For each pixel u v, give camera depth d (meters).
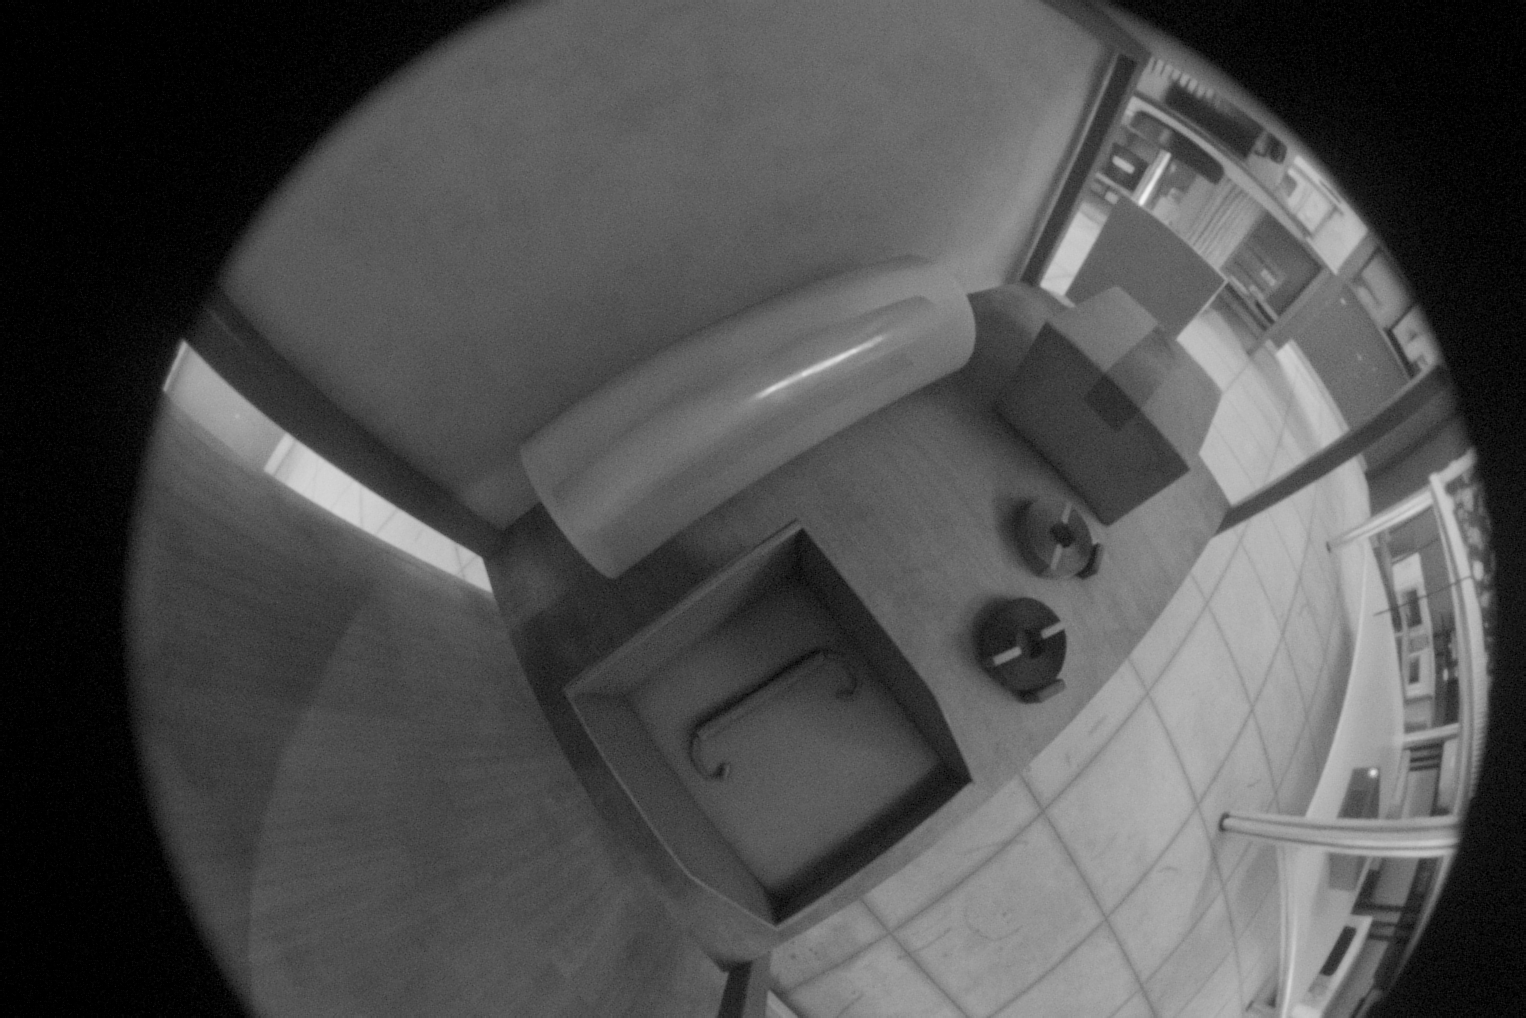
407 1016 0.073
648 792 0.270
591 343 0.302
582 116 0.101
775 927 0.276
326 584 0.183
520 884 0.246
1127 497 0.362
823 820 0.343
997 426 0.438
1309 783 0.587
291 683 0.121
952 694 0.372
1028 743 0.364
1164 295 0.345
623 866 0.407
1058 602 0.394
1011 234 0.420
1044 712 0.370
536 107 0.074
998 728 0.366
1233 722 0.628
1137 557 0.411
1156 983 0.492
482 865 0.221
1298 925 0.290
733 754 0.353
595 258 0.226
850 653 0.374
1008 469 0.425
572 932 0.258
